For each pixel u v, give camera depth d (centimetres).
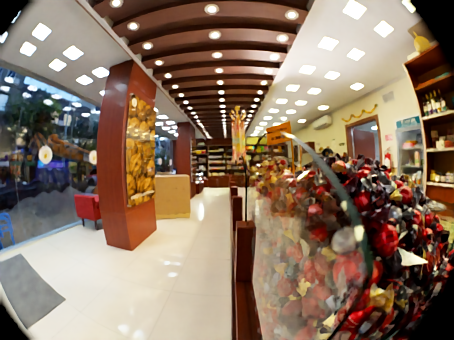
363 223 11.8
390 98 148.5
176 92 282.0
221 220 305.6
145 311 76.5
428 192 55.6
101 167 165.2
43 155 141.5
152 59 165.3
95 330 40.0
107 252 150.8
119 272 118.4
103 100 163.5
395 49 61.9
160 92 281.0
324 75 202.0
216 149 801.6
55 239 135.6
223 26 120.6
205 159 807.3
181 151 512.0
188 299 97.9
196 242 208.9
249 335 20.5
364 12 45.2
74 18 50.8
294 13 84.9
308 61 175.3
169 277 126.1
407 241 6.2
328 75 197.9
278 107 389.6
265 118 496.2
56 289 55.6
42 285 46.8
